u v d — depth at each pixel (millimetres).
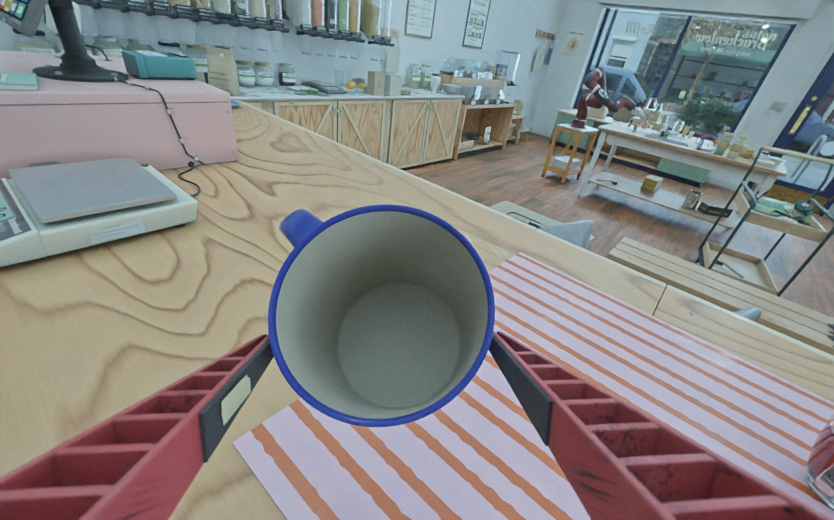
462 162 4702
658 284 643
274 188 755
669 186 5180
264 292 471
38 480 63
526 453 332
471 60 4681
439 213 767
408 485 294
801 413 424
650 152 3598
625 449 79
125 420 77
